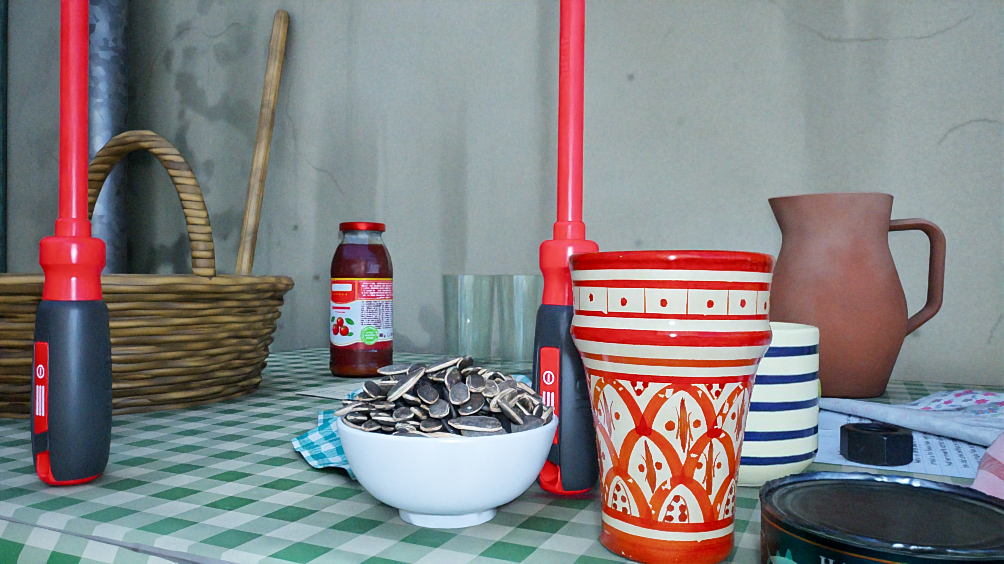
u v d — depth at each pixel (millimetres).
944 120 830
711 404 270
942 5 831
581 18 375
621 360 274
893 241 851
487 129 1064
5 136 1508
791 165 896
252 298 648
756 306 272
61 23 384
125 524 323
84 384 377
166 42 1327
